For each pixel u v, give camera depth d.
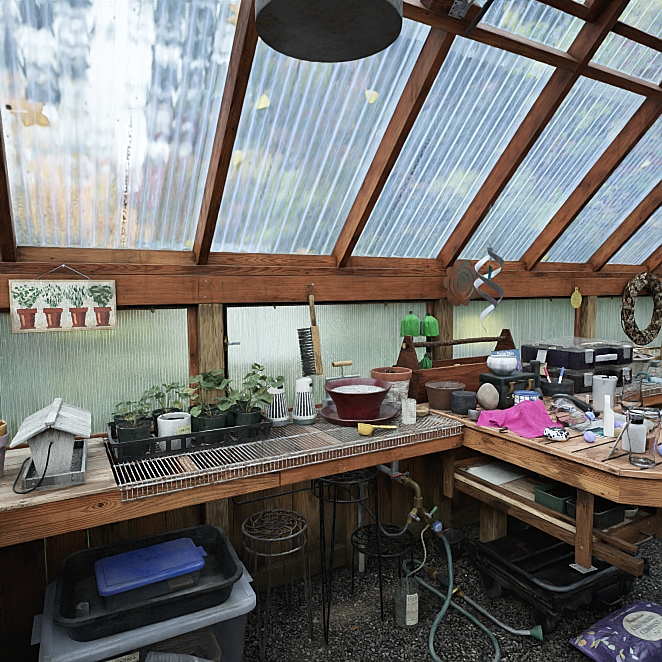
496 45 1.614
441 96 1.796
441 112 1.867
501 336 2.543
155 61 1.374
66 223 1.649
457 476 2.009
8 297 1.581
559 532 1.603
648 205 2.778
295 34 0.938
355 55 1.024
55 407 1.417
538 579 1.926
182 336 1.926
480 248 2.625
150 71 1.386
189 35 1.358
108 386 1.807
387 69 1.652
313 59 1.041
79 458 1.495
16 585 1.724
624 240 2.905
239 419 1.690
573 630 1.913
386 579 2.247
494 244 2.645
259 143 1.683
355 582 2.231
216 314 1.917
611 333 3.316
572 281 2.969
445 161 2.063
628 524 1.569
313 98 1.635
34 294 1.606
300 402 1.875
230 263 1.942
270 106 1.594
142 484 1.331
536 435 1.700
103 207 1.664
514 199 2.409
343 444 1.653
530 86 1.908
